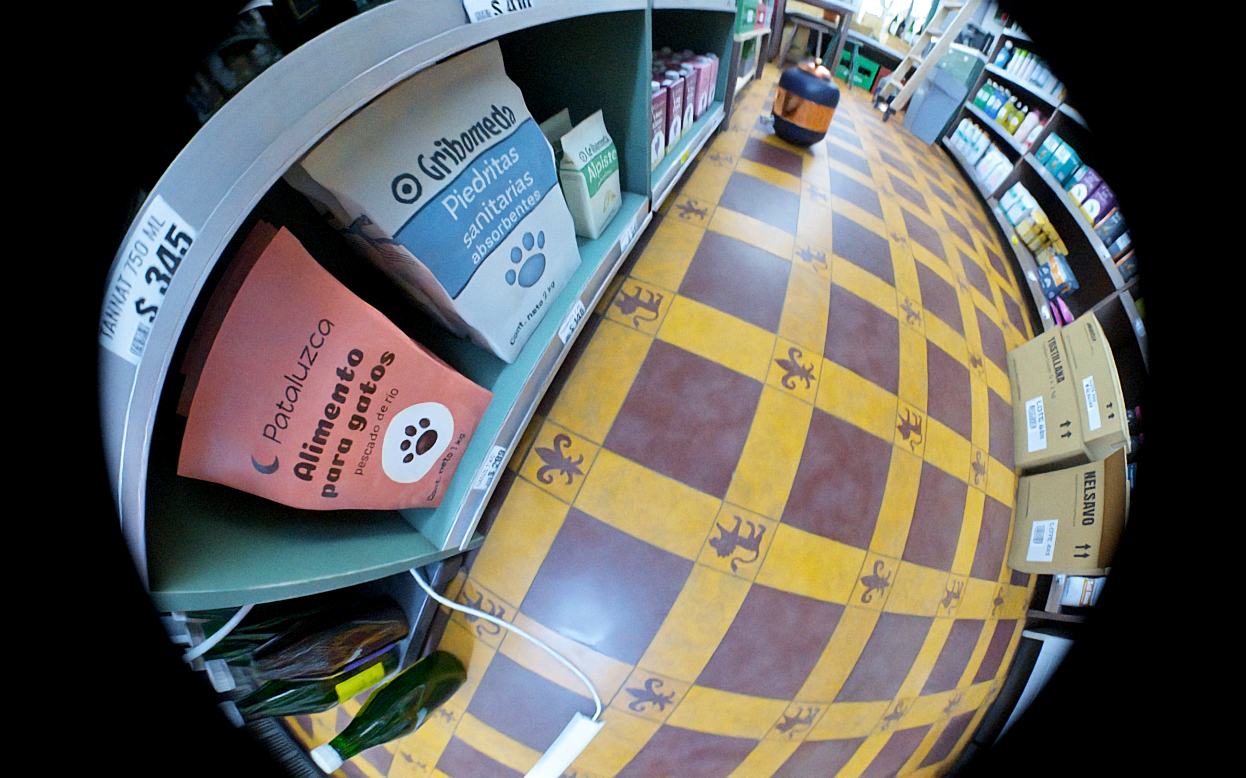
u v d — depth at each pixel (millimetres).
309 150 107
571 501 396
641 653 305
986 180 613
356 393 157
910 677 191
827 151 731
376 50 50
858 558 323
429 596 283
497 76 155
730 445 412
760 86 1021
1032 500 216
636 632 319
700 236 562
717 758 199
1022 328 435
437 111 135
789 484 383
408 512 286
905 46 755
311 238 276
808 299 496
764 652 286
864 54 1157
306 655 93
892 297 492
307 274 108
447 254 192
